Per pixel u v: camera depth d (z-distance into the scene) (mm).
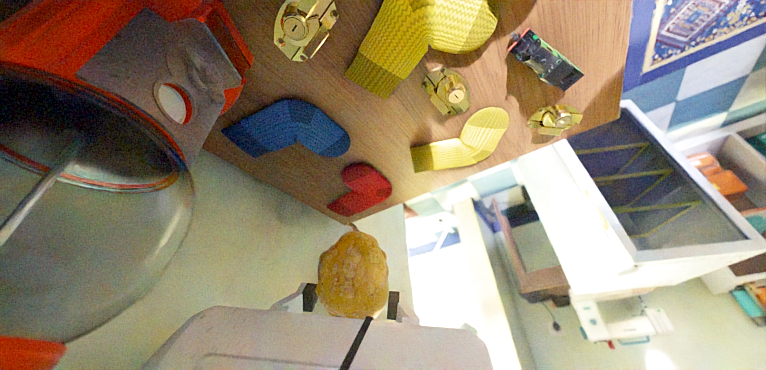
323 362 154
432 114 331
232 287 335
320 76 279
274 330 173
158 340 259
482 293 1749
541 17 248
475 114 328
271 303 371
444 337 178
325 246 505
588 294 1648
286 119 305
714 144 1705
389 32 237
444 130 355
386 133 351
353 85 291
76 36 152
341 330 177
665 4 1060
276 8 226
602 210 1076
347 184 419
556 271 1704
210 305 307
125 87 154
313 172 405
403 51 251
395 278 682
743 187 1566
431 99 296
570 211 1272
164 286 278
